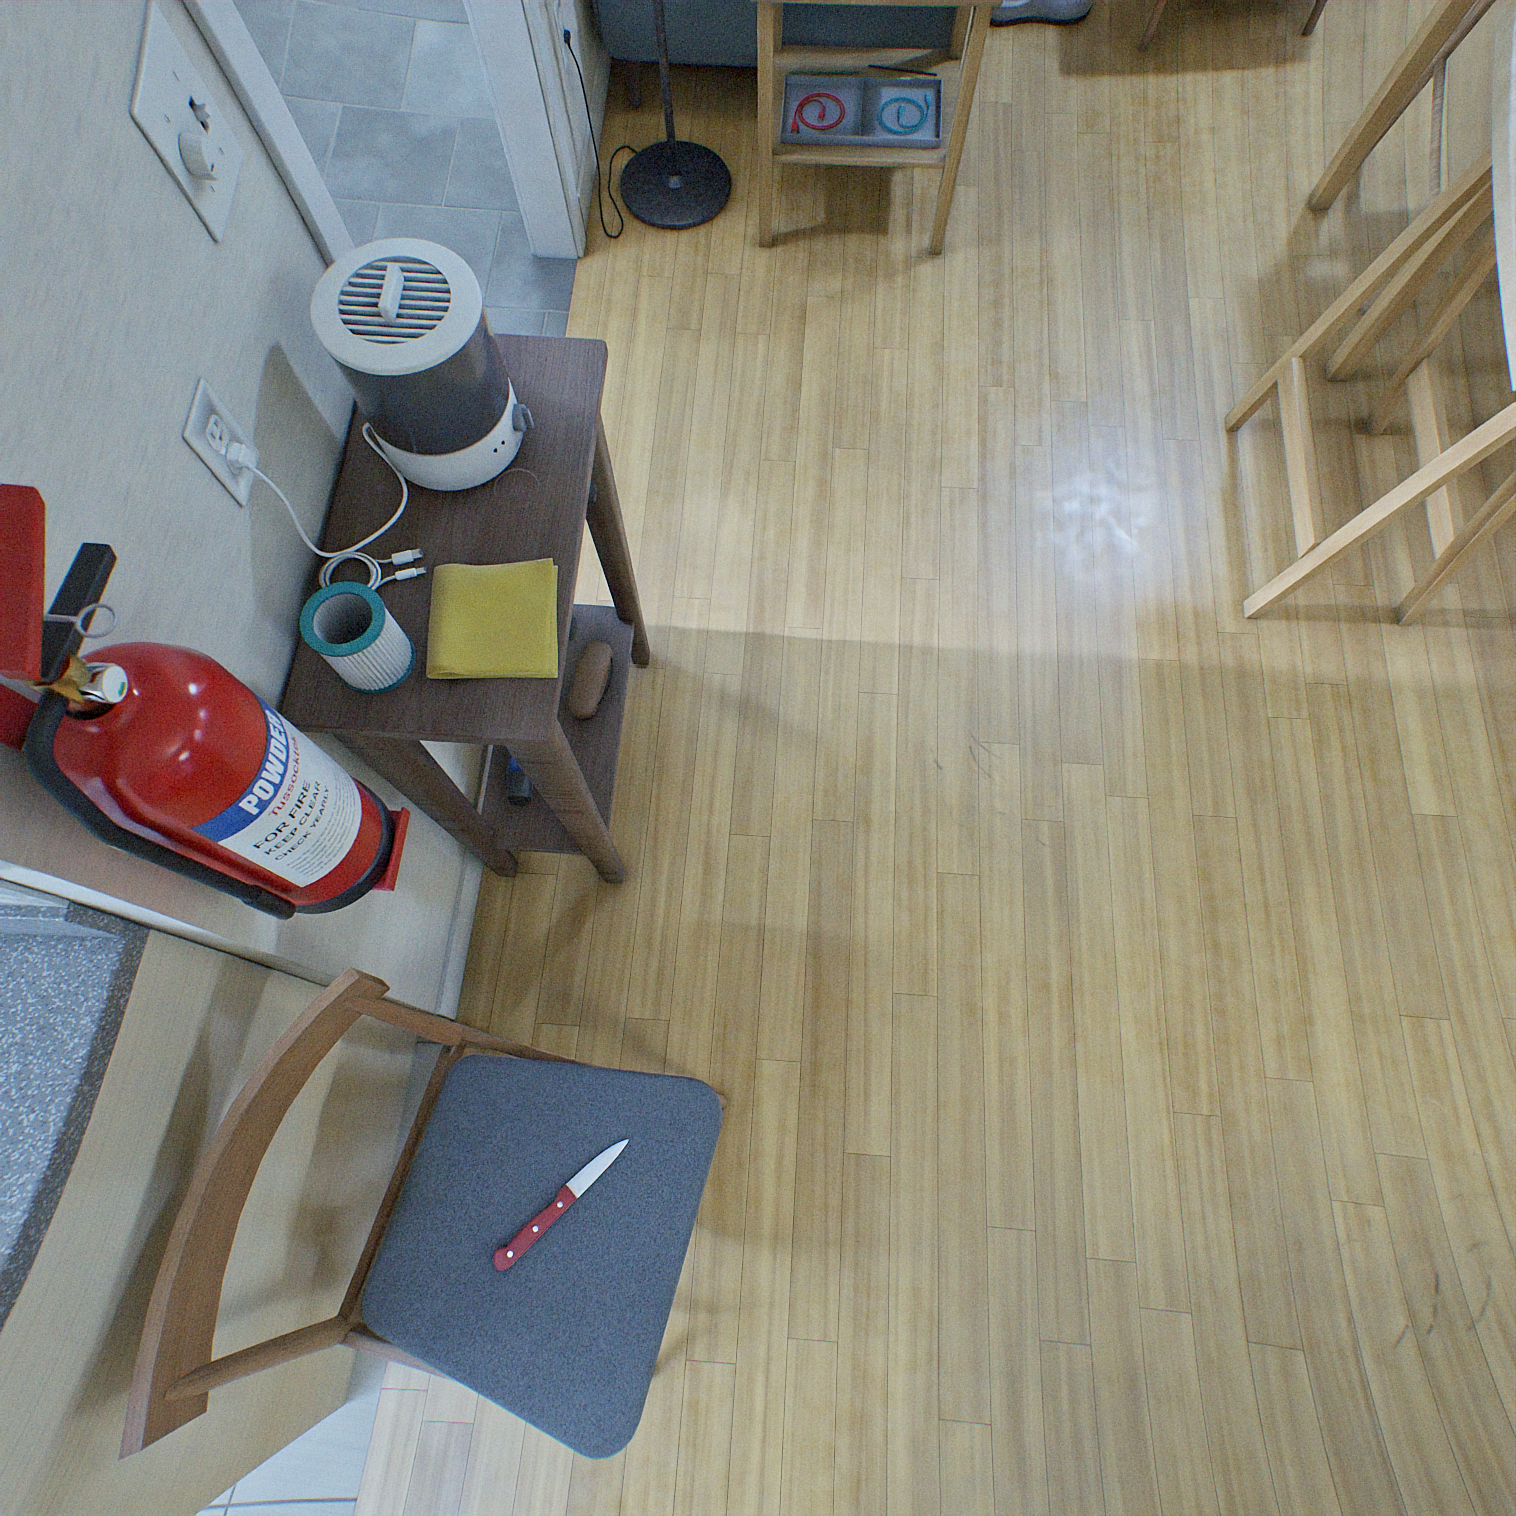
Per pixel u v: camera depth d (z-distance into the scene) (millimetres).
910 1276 1723
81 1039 983
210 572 1031
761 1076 1835
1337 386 2357
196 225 991
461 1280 1317
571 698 1843
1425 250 2068
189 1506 1272
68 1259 995
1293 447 2059
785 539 2232
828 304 2458
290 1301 1440
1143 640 2137
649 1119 1381
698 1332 1697
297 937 1262
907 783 2029
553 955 1914
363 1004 1194
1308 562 1978
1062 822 1998
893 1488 1624
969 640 2141
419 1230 1338
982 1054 1846
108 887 909
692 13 2414
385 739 1275
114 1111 1027
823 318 2443
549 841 1784
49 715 688
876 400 2359
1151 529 2231
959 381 2375
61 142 845
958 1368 1677
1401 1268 1730
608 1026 1867
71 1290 1007
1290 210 2537
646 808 2014
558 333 2433
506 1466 1638
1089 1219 1752
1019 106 2674
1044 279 2478
